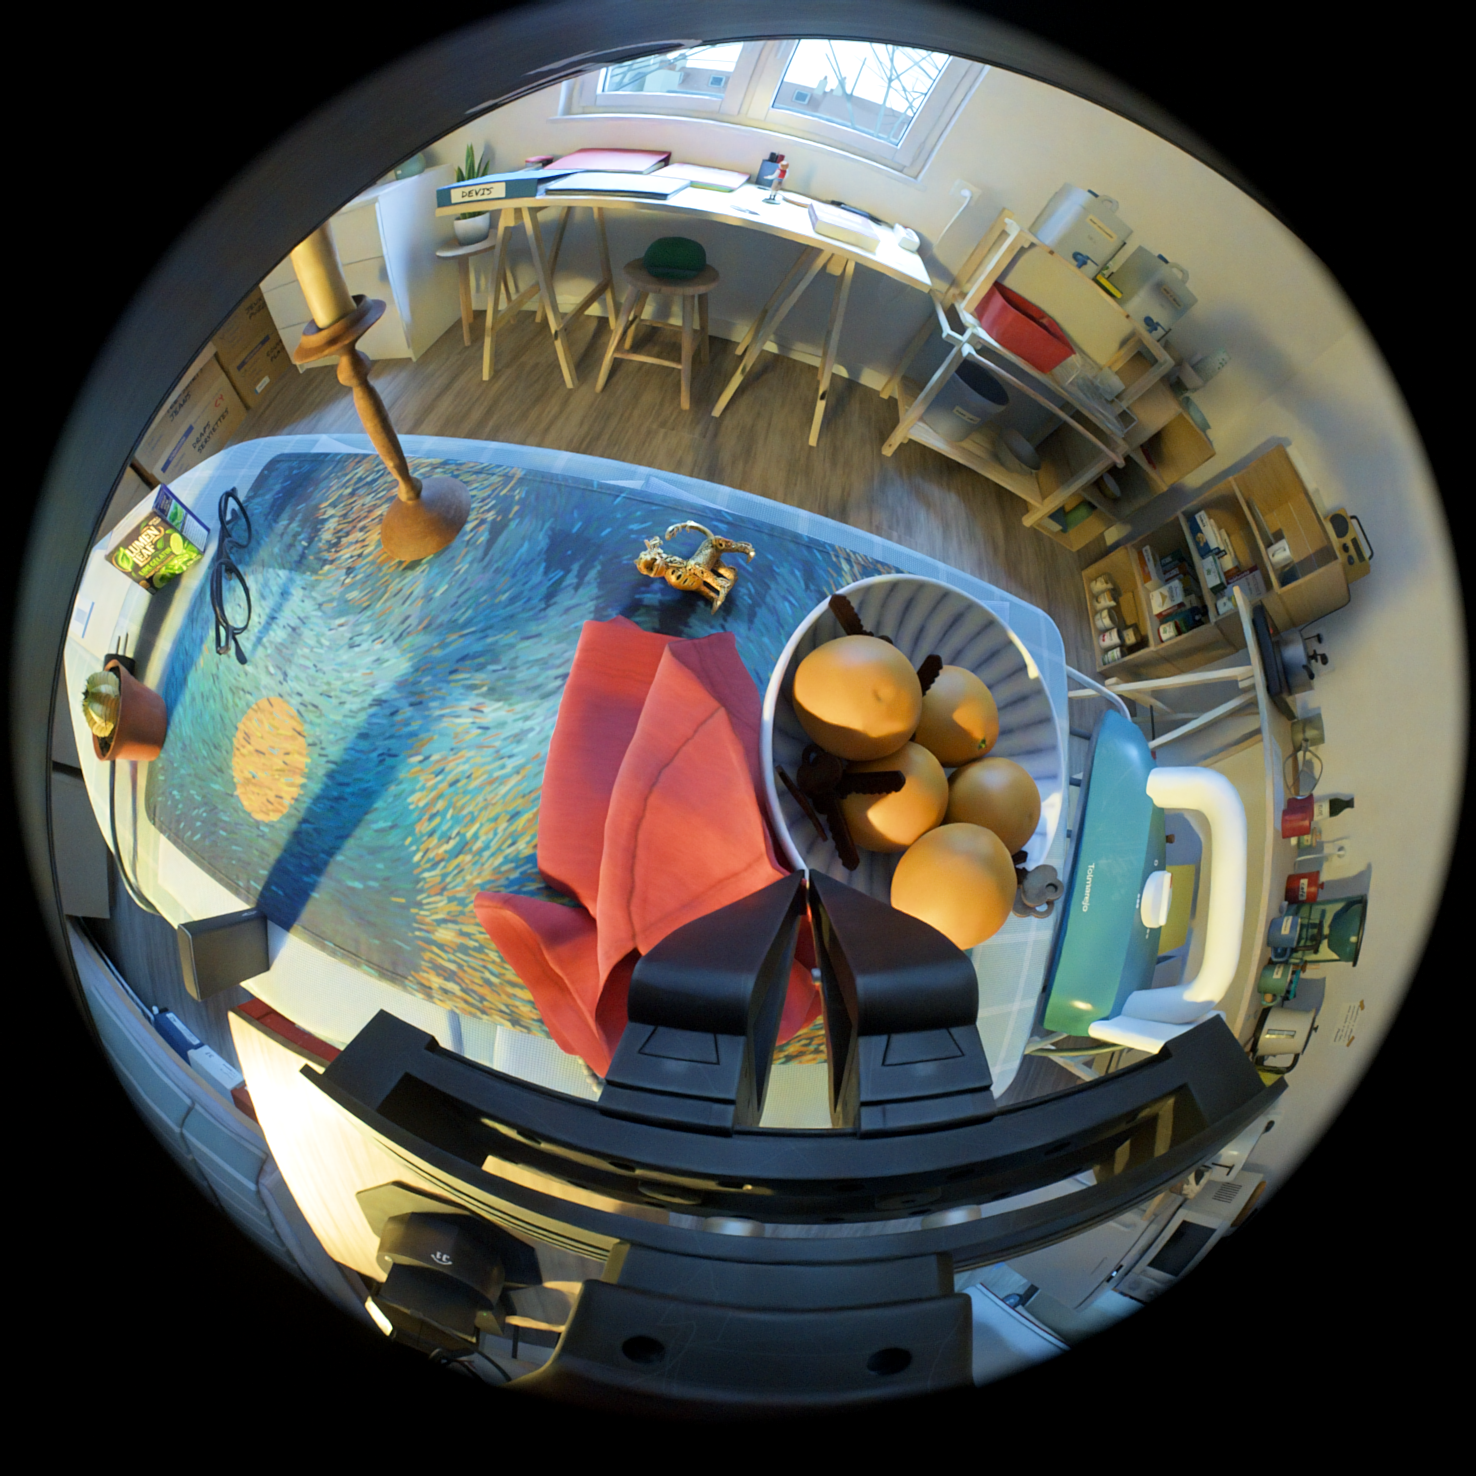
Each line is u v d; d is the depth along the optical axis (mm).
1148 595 1311
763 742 164
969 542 1479
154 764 116
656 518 238
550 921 161
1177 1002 151
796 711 176
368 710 178
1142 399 950
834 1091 72
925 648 231
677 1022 59
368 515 198
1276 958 386
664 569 211
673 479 250
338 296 66
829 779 180
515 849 182
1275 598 699
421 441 219
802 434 1418
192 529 136
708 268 967
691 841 156
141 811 103
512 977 166
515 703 198
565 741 189
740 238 1035
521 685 201
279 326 710
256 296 525
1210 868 985
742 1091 52
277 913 135
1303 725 642
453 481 211
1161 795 229
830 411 1491
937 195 704
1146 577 1307
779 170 592
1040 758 209
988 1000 215
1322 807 516
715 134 610
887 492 1436
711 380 1401
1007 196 604
